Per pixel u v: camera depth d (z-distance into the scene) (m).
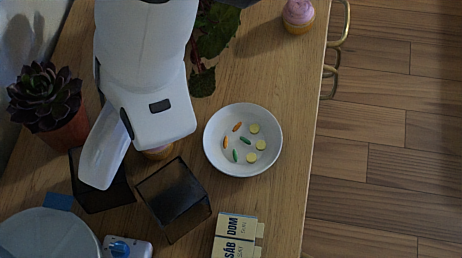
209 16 0.893
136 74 0.485
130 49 0.444
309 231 1.688
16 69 0.908
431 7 2.082
